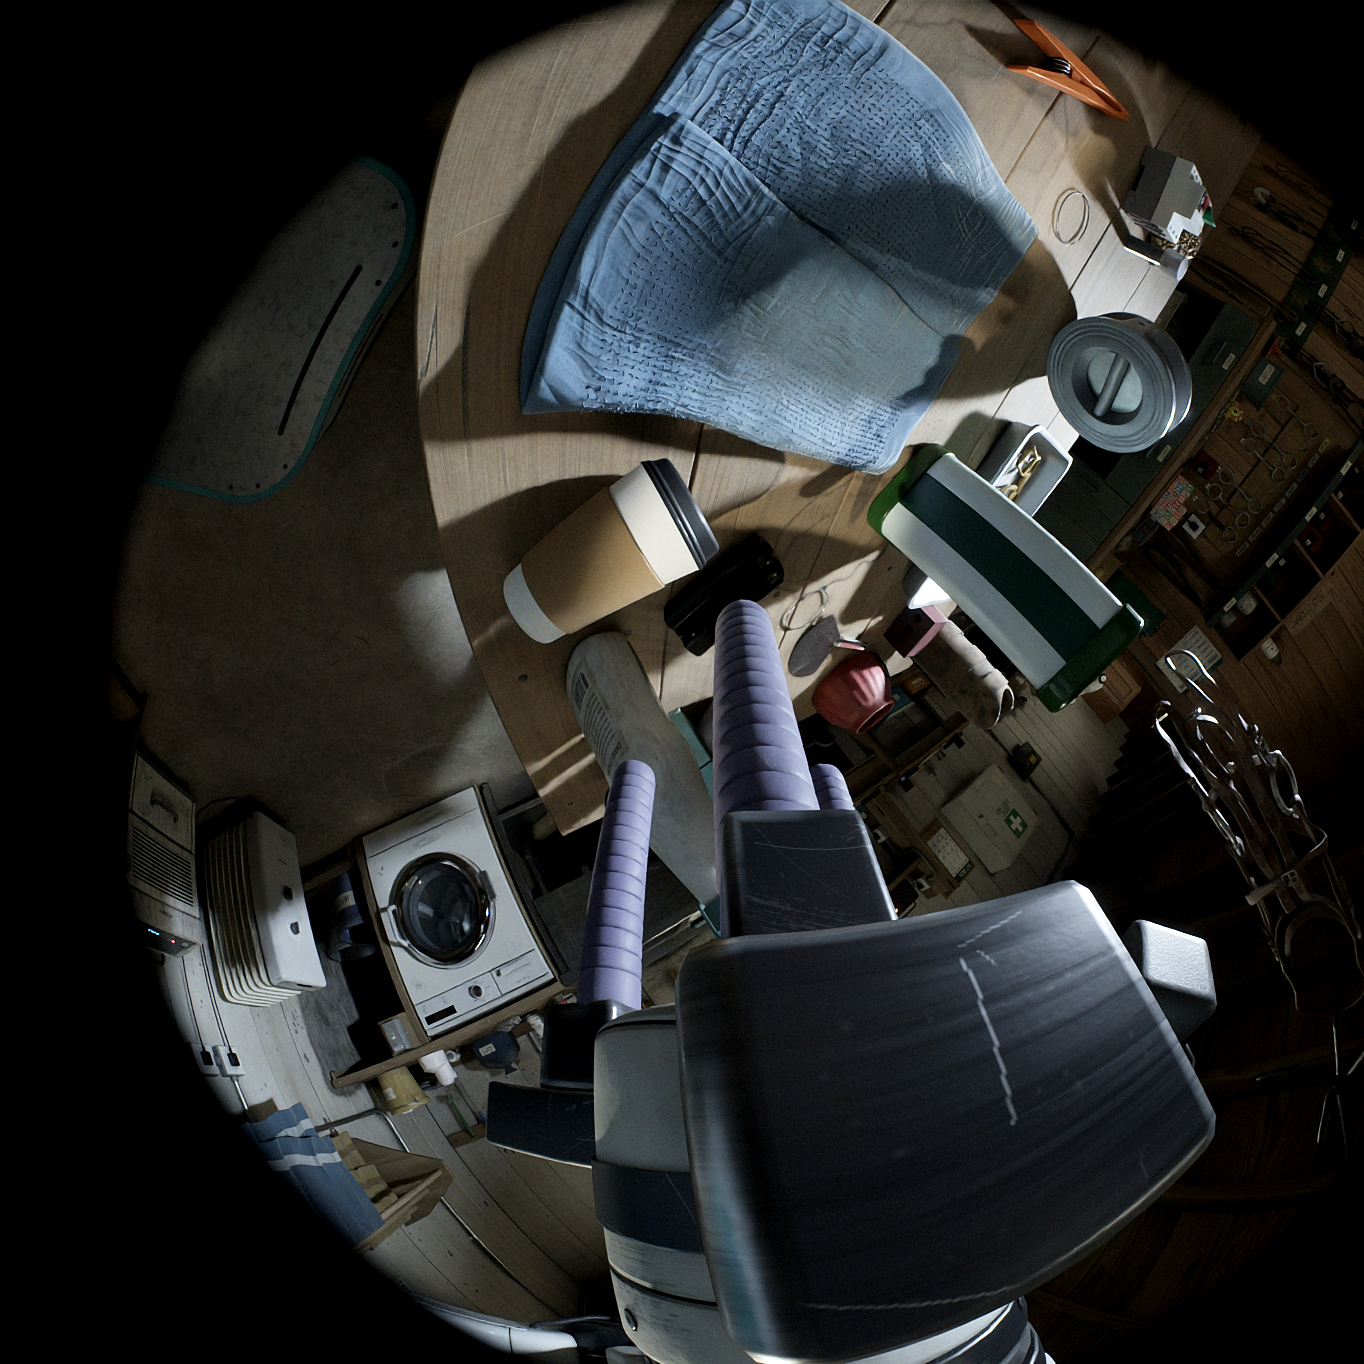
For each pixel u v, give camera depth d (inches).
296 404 5.87
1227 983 31.49
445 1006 31.93
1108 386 10.56
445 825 46.58
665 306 4.74
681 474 8.44
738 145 2.59
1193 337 35.78
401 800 41.93
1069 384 11.81
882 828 99.26
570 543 6.40
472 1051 38.31
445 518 5.29
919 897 96.63
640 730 9.27
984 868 108.22
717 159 2.64
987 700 24.40
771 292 5.49
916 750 103.03
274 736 19.40
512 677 9.42
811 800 2.43
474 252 2.20
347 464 14.75
